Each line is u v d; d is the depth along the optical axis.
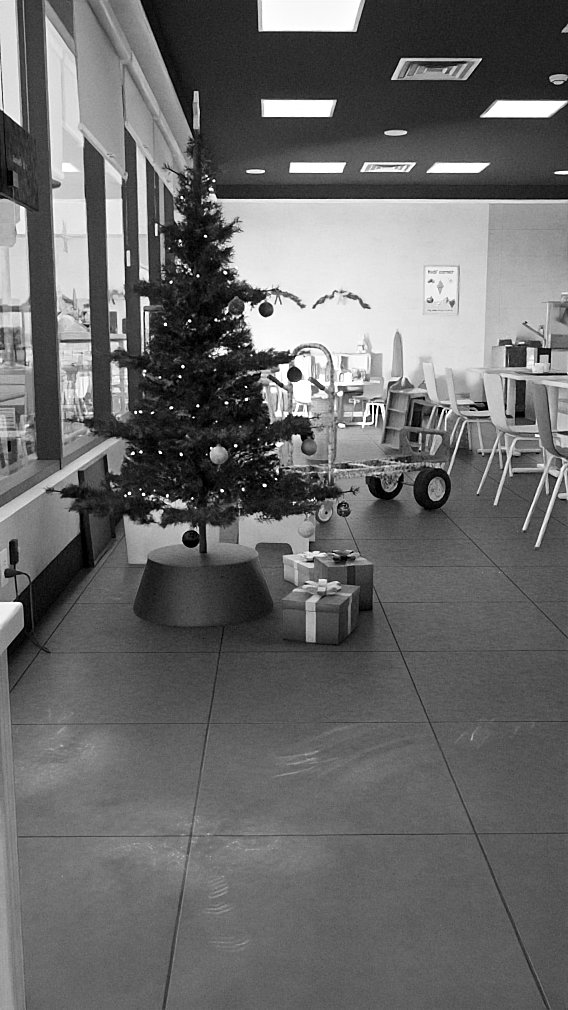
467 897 1.811
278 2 5.562
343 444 9.371
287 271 12.642
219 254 3.420
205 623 3.489
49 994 1.545
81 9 4.185
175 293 3.384
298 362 12.831
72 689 2.878
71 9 4.589
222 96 7.757
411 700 2.790
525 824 2.082
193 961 1.626
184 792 2.228
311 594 3.386
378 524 5.394
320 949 1.658
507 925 1.725
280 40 6.287
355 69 6.972
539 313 12.779
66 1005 1.519
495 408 5.987
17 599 3.214
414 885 1.851
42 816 2.117
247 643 3.307
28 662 3.116
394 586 4.059
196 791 2.233
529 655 3.182
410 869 1.906
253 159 10.526
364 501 6.144
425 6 5.639
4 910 1.022
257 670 3.040
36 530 3.559
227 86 7.446
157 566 3.583
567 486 5.935
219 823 2.086
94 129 4.441
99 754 2.431
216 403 3.443
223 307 3.428
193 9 5.690
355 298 12.714
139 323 6.923
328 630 3.287
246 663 3.105
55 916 1.752
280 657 3.163
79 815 2.121
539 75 7.135
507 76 7.162
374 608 3.732
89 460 4.612
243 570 3.582
